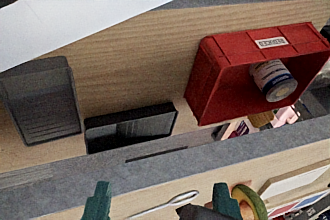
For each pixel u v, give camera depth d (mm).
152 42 813
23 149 990
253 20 879
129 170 487
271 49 867
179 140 2476
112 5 423
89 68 810
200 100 952
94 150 1074
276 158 579
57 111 862
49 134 911
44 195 443
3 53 424
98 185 278
